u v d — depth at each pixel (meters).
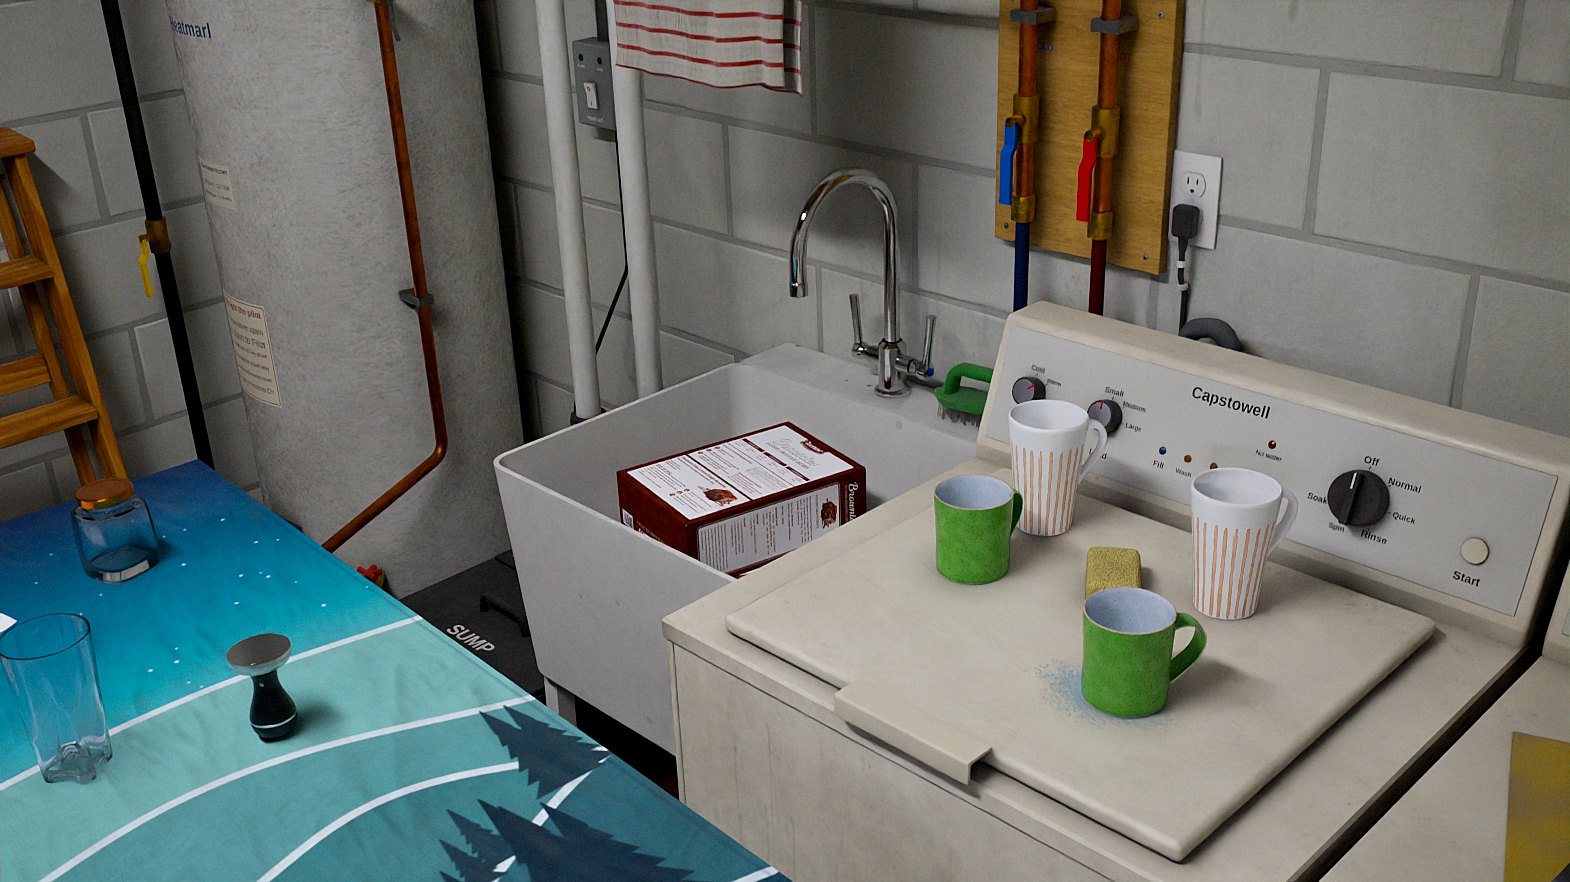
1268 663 1.486
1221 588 1.543
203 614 1.708
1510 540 1.532
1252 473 1.561
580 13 2.654
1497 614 1.539
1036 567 1.670
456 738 1.478
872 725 1.430
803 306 2.486
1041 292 2.131
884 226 2.207
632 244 2.373
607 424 2.286
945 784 1.401
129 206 2.832
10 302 2.731
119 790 1.424
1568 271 1.623
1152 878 1.254
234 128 2.542
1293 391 1.692
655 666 2.024
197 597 1.742
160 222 2.770
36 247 2.630
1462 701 1.455
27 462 2.829
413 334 2.701
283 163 2.541
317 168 2.544
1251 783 1.324
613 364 2.914
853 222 2.347
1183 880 1.247
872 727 1.431
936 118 2.166
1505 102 1.614
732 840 1.327
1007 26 2.004
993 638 1.544
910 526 1.765
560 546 2.086
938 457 2.197
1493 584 1.541
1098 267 1.977
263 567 1.800
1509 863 1.249
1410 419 1.612
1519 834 1.280
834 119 2.306
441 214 2.667
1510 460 1.535
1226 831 1.300
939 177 2.196
